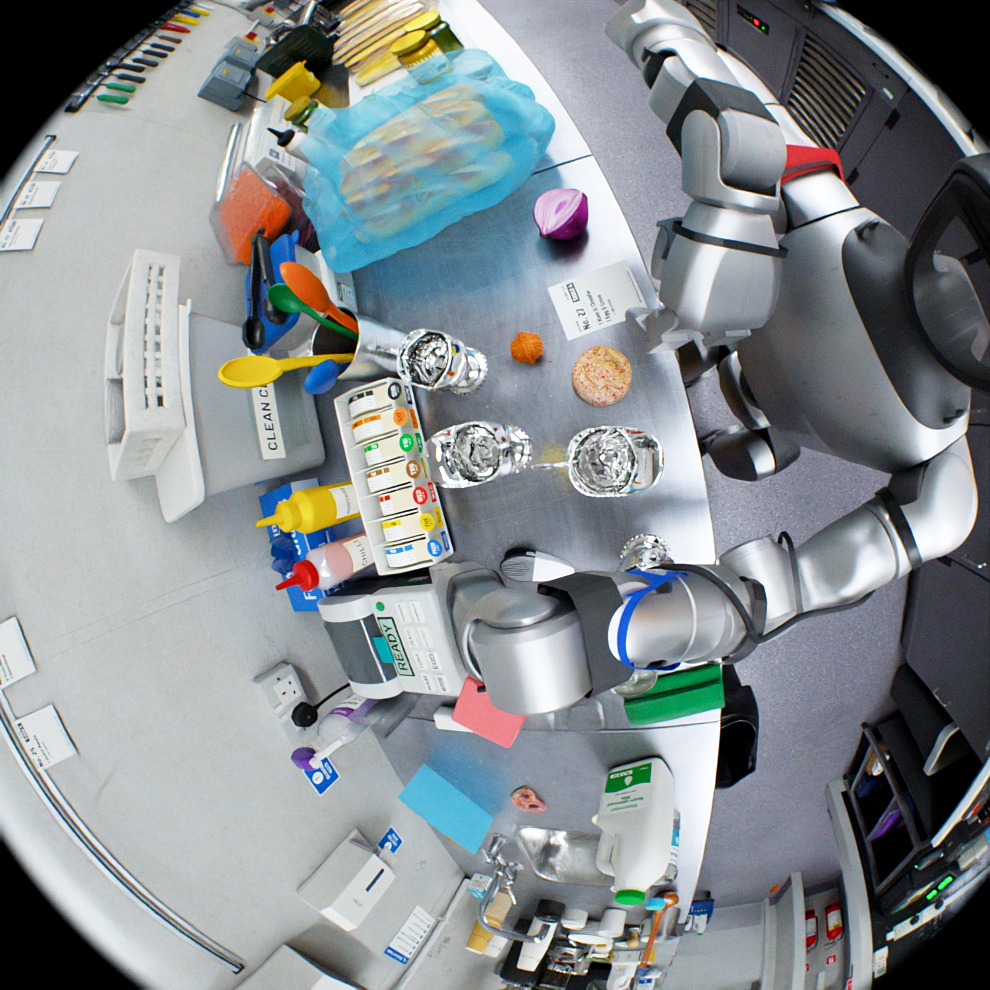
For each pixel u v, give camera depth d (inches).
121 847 5.58
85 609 10.59
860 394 6.71
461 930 27.35
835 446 9.15
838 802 37.50
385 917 20.14
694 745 18.32
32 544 7.66
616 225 14.36
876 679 38.98
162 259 10.77
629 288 15.00
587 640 6.16
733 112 3.05
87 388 11.45
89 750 7.52
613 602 6.43
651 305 14.86
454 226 17.18
